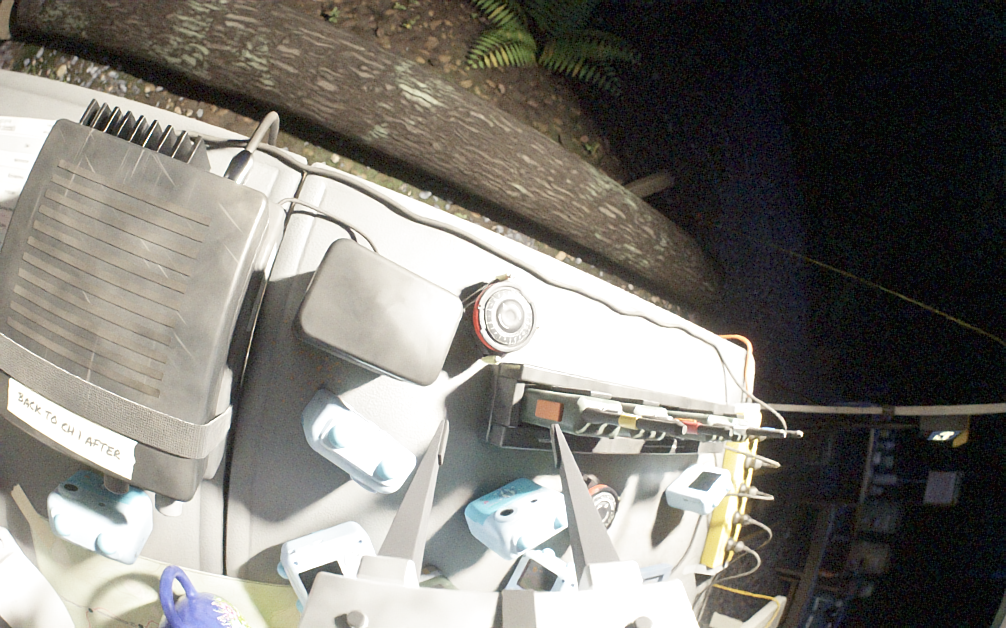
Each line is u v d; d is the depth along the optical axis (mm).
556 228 1255
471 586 388
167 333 159
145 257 152
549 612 96
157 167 155
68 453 109
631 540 538
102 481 180
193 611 177
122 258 143
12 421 82
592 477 499
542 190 1121
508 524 335
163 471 148
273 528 284
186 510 238
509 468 430
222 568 251
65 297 118
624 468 535
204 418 172
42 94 139
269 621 257
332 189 345
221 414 219
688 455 629
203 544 241
